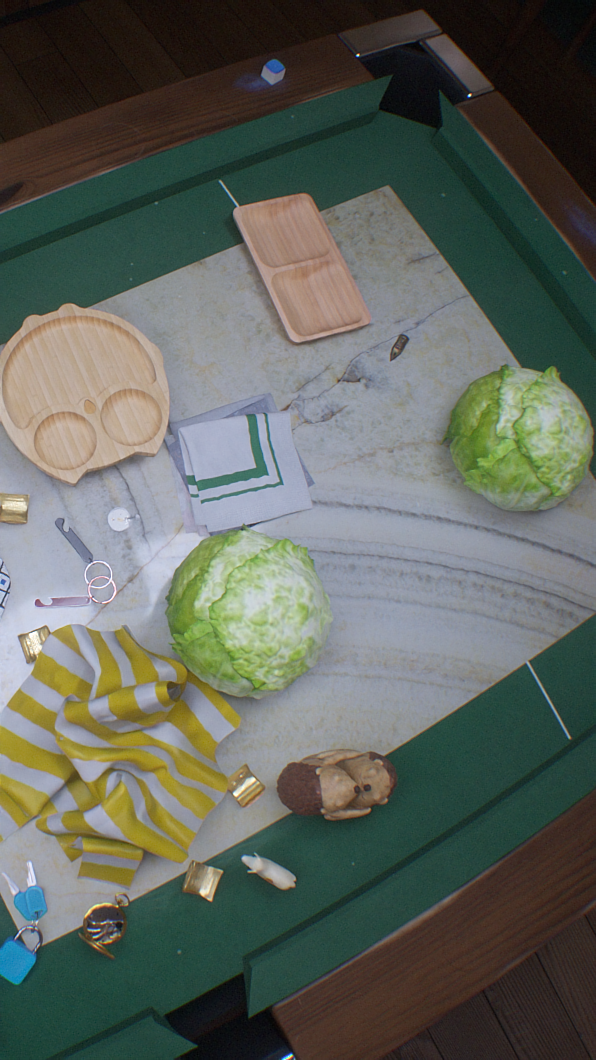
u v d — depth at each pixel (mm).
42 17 2105
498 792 734
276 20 2126
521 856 676
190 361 882
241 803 714
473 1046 1286
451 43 1020
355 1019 628
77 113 1983
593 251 908
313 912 696
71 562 805
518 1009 1308
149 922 693
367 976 642
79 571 802
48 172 920
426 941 651
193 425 831
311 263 900
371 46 1009
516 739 752
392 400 872
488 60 2111
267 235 930
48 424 809
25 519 803
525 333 910
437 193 976
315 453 849
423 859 680
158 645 779
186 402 866
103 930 685
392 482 840
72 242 934
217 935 689
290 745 748
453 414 803
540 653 782
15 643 776
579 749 713
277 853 715
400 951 649
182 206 955
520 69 2106
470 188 975
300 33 2111
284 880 666
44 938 684
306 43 1008
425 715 758
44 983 672
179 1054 619
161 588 798
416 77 1048
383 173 984
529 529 825
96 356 839
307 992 637
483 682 769
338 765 706
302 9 2148
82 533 815
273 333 897
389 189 972
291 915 696
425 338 900
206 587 676
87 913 688
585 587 804
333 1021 628
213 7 2136
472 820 700
